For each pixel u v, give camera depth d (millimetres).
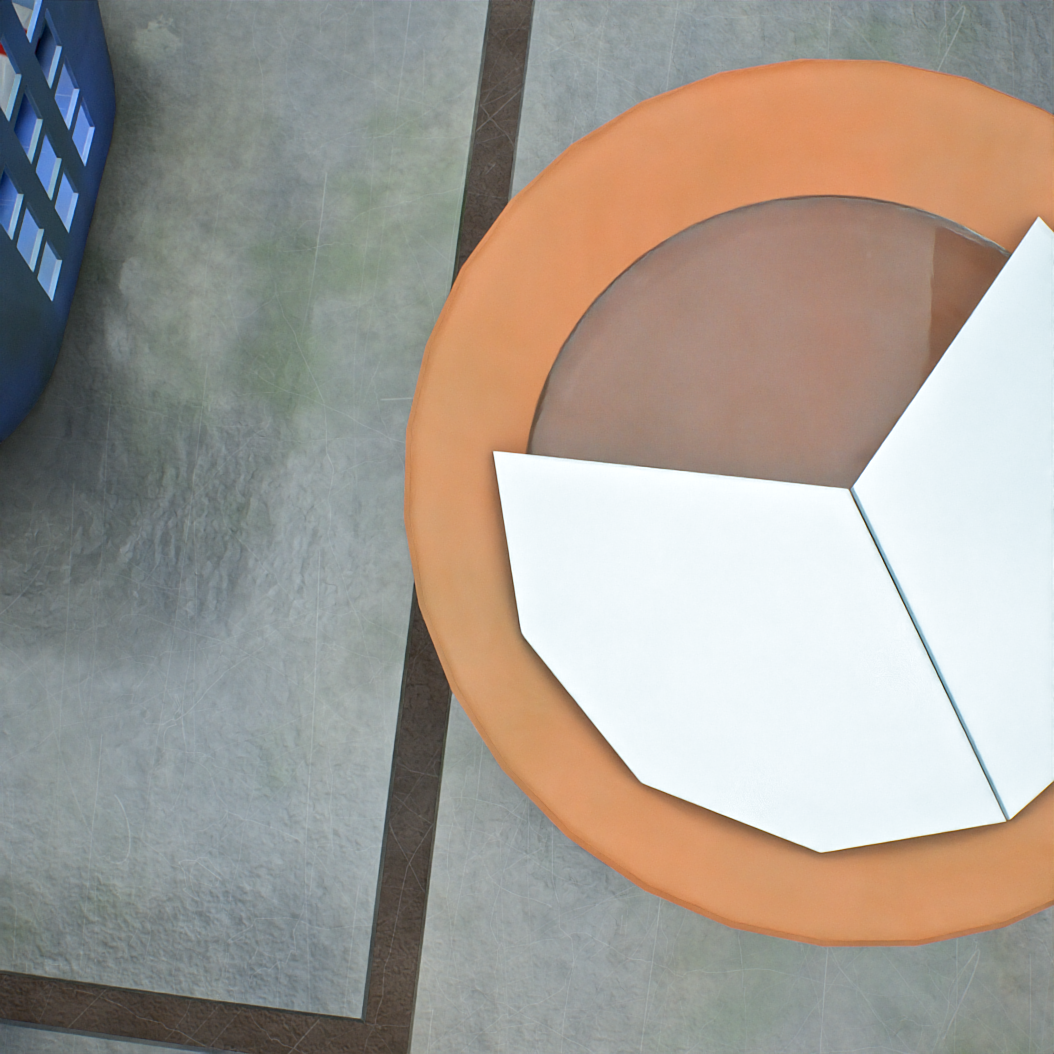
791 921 526
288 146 710
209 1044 638
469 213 704
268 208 705
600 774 551
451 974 641
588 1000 638
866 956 639
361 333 693
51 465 683
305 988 640
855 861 549
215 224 704
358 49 719
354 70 717
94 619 670
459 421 568
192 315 695
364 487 679
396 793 656
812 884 538
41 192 604
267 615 669
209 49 720
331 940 644
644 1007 637
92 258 701
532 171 706
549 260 586
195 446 684
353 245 701
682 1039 634
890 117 590
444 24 721
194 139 712
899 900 532
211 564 674
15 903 648
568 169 578
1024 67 713
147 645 668
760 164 602
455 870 649
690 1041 634
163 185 708
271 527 677
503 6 724
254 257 700
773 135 595
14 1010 641
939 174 601
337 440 684
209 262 700
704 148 593
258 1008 640
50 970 642
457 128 711
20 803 656
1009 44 715
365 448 683
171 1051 636
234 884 648
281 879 648
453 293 567
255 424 685
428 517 554
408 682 665
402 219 703
